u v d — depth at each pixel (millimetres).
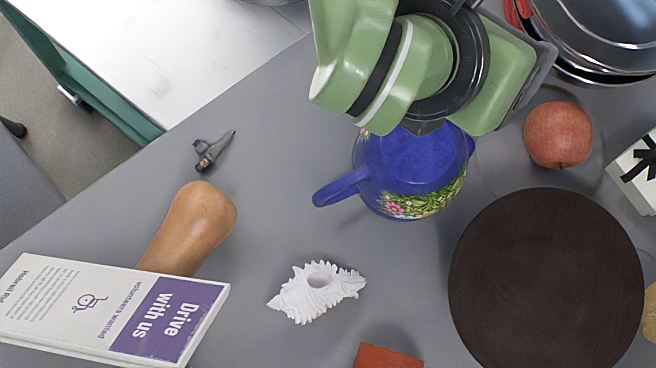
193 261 802
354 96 419
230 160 862
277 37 1001
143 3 997
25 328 741
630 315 822
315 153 869
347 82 415
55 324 741
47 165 1576
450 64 474
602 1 812
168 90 983
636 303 821
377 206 799
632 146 853
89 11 992
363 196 854
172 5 999
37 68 1604
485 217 829
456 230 866
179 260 794
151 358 695
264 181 861
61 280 787
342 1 425
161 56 989
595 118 894
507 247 864
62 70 1387
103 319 739
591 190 882
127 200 849
